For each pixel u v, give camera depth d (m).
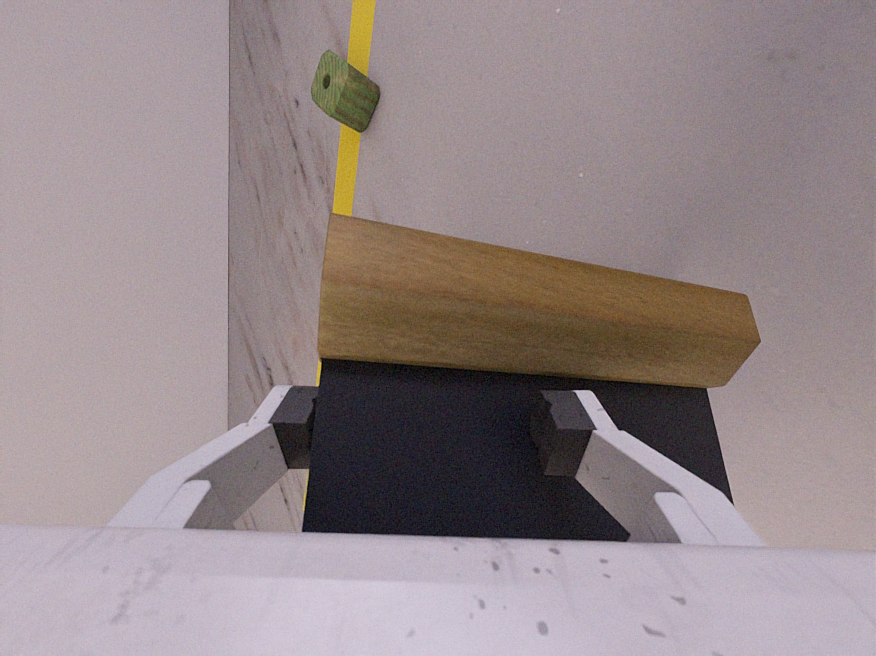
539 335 0.092
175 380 0.503
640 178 0.184
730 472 0.176
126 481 0.492
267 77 0.390
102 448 0.455
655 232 0.183
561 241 0.213
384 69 0.283
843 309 0.146
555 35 0.201
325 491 0.078
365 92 0.276
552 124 0.208
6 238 0.336
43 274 0.364
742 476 0.173
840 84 0.139
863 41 0.134
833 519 0.155
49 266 0.366
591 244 0.203
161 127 0.404
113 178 0.385
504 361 0.094
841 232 0.143
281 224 0.410
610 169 0.192
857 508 0.150
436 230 0.271
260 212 0.437
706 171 0.167
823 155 0.144
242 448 0.072
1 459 0.381
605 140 0.192
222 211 0.485
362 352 0.083
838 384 0.149
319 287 0.378
